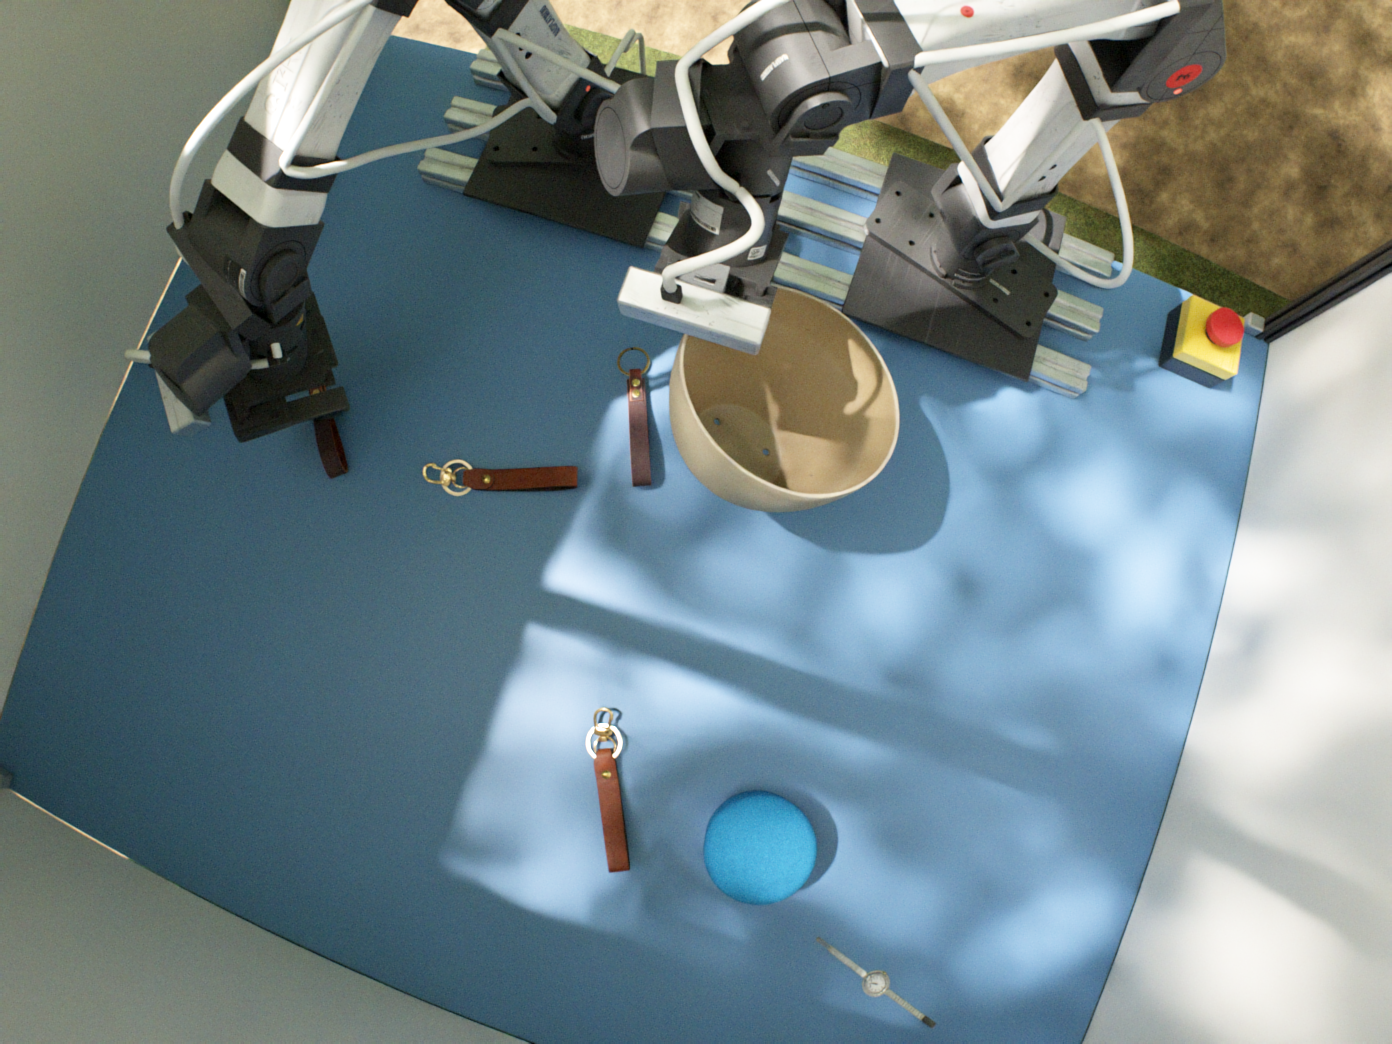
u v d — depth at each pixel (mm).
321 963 769
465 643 836
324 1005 691
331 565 848
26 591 817
